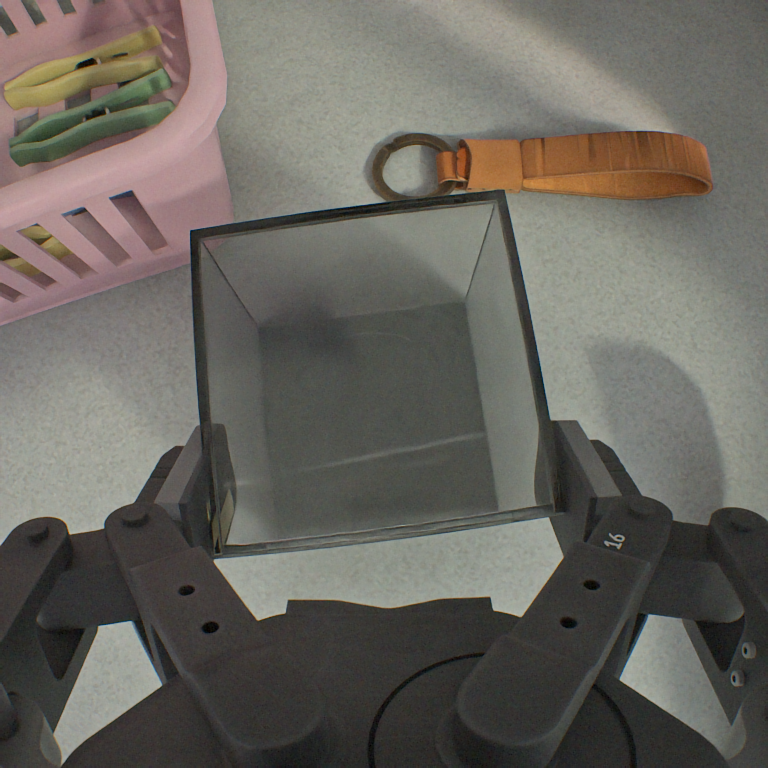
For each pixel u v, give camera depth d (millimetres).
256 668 72
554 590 87
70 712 197
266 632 81
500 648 74
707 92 248
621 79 249
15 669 84
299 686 69
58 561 104
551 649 77
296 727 64
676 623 202
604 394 219
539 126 243
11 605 89
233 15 259
